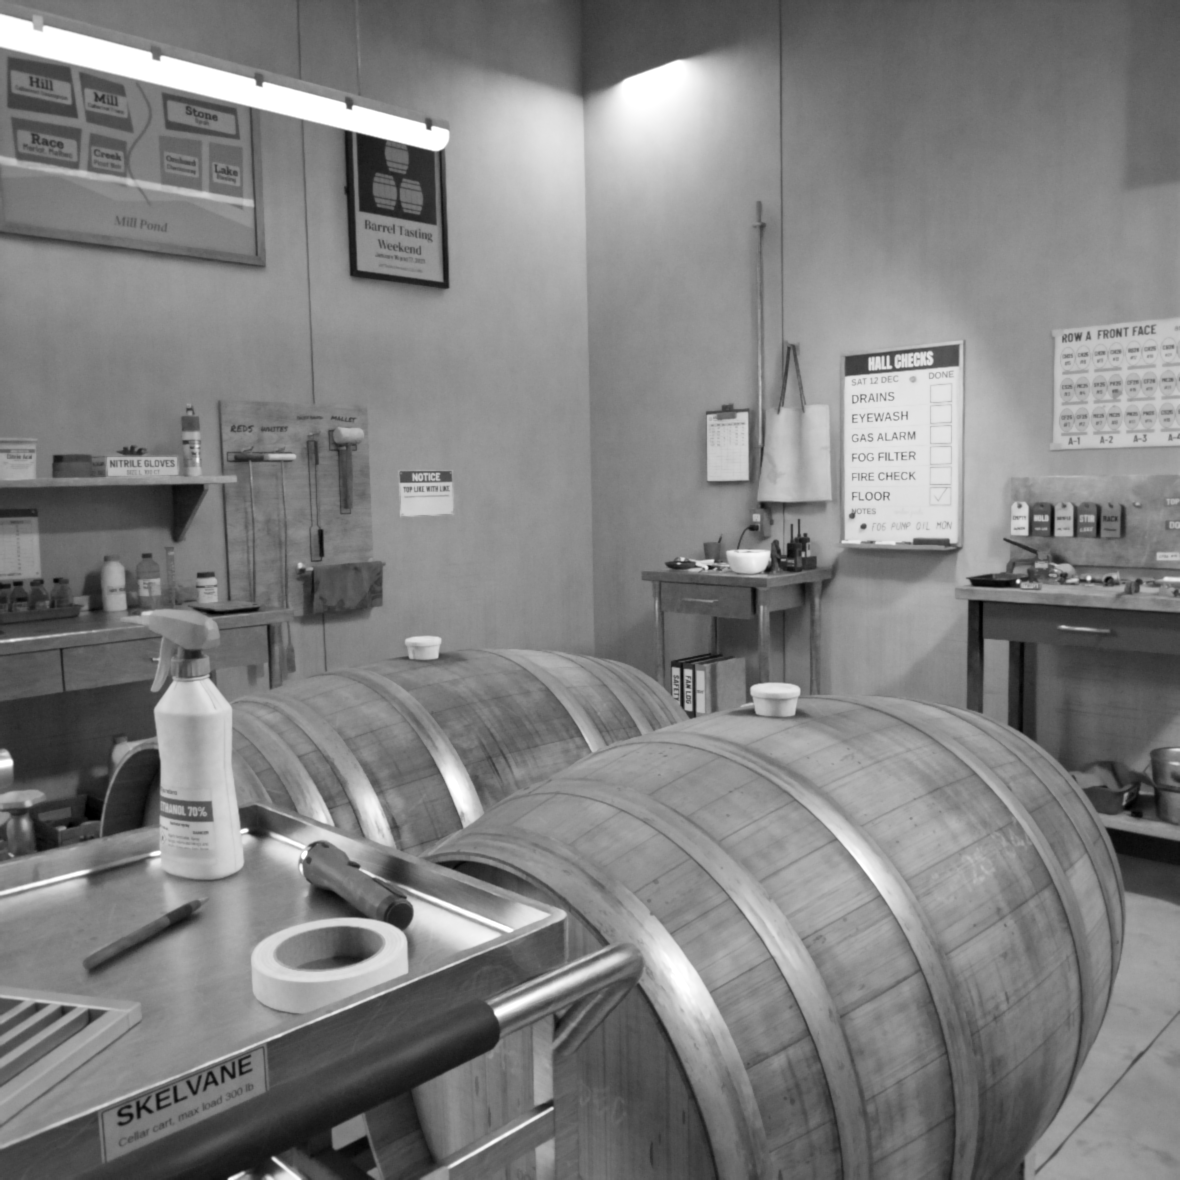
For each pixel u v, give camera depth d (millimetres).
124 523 3707
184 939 876
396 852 991
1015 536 3851
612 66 4979
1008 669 3927
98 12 3551
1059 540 3745
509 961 797
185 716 993
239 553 3993
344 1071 590
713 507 4792
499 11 4738
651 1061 1047
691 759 1252
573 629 5262
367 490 4371
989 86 3794
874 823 1200
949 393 3982
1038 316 3747
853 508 4297
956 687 4072
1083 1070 2366
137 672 3208
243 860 1061
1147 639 3201
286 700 1709
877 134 4103
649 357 4973
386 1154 1304
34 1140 564
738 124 4531
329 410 4228
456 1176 771
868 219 4160
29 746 3525
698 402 4800
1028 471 3817
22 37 2853
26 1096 638
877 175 4118
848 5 4139
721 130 4593
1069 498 3709
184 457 3635
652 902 1034
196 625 996
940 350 3992
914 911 1134
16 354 3434
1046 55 3652
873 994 1057
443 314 4613
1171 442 3485
